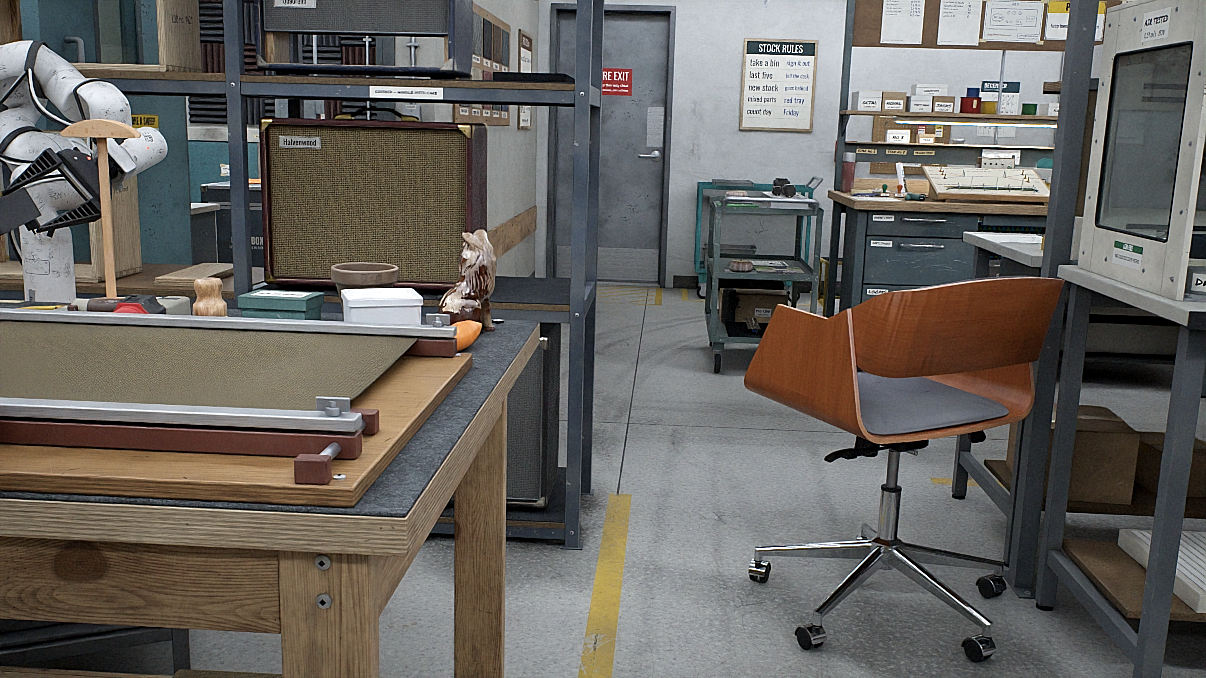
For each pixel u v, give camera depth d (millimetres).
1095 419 3191
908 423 2520
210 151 8359
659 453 4095
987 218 5141
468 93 2913
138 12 4305
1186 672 2514
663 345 6146
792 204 5524
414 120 3115
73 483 988
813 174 8151
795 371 2568
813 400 2521
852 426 2427
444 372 1432
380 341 1490
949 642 2629
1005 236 3435
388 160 3040
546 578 2934
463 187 3045
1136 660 2245
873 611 2789
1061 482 2752
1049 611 2818
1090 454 3077
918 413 2578
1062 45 5750
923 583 2655
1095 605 2476
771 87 8034
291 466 1027
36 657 2199
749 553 3149
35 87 2248
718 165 8181
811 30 7949
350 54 8142
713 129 8131
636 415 4629
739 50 8008
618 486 3704
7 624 2225
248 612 1056
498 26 6158
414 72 2954
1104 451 3070
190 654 2465
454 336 1521
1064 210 2746
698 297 7949
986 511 3561
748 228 8260
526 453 3181
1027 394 2705
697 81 8070
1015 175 5390
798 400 2572
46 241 2183
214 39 8182
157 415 1052
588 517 3402
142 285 3121
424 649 2520
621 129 8326
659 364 5646
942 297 2325
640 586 2900
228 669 2403
